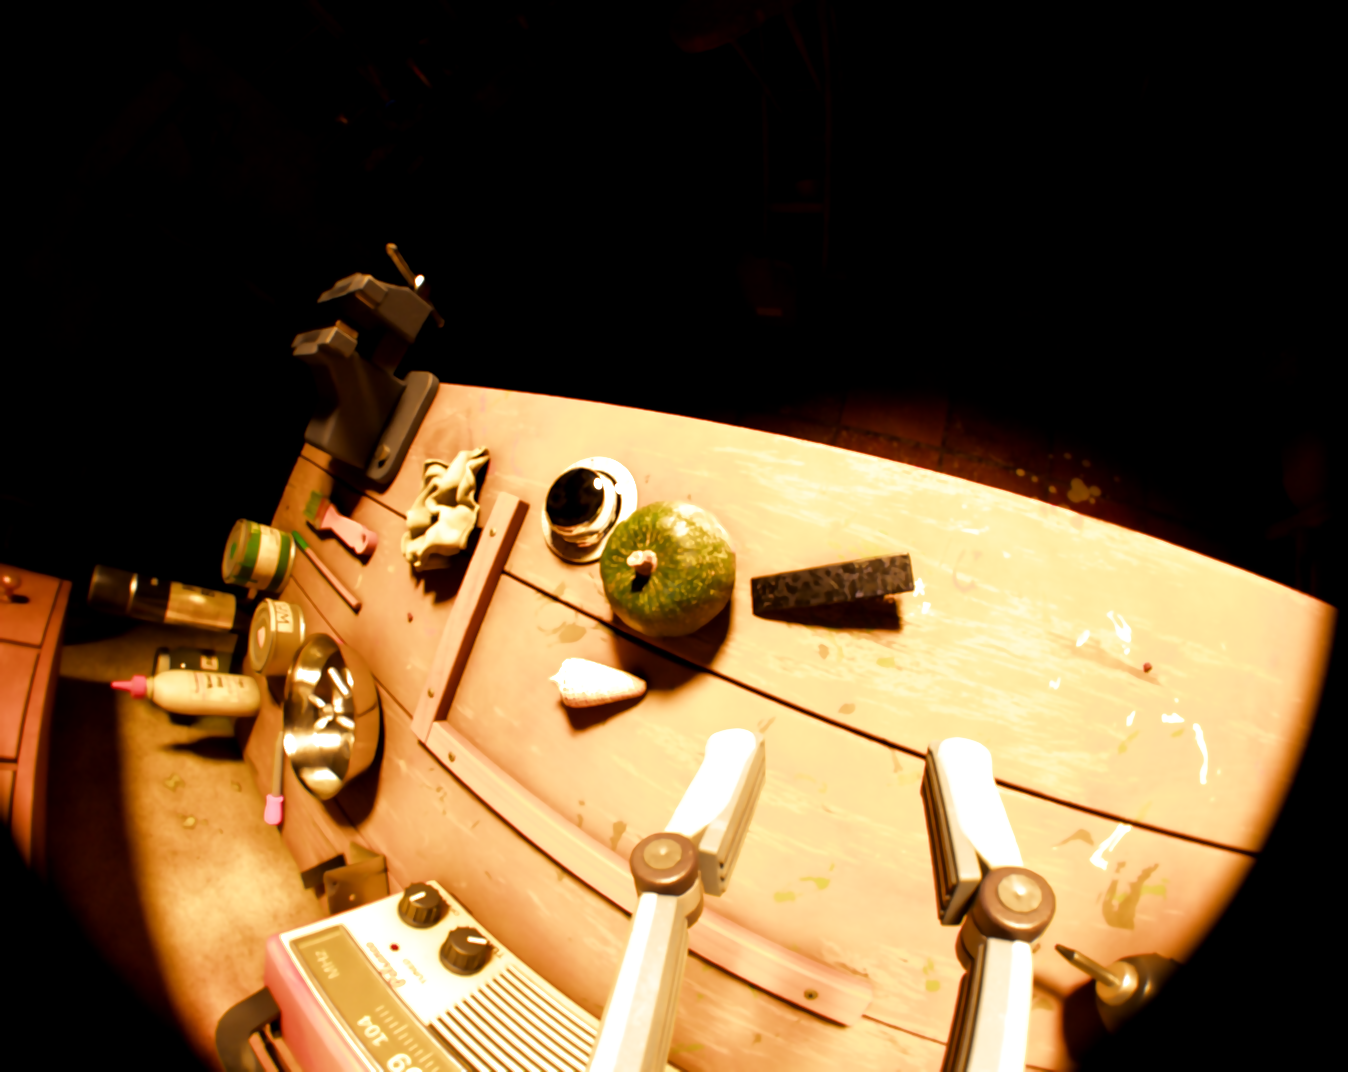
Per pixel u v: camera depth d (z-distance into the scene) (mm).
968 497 189
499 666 280
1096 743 127
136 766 291
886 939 139
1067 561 158
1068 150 947
